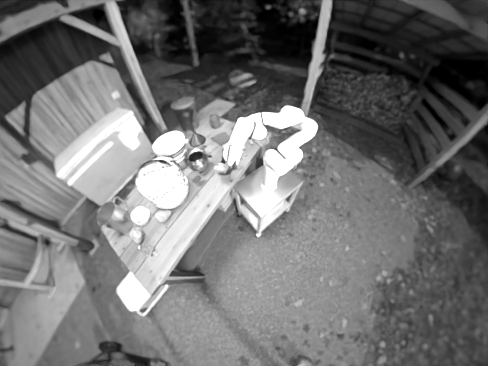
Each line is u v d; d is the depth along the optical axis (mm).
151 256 612
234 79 3611
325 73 2530
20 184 800
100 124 1430
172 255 627
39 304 735
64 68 857
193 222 726
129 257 608
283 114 683
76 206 1637
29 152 839
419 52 1310
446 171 1581
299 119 714
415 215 1407
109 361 550
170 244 658
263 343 879
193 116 2317
